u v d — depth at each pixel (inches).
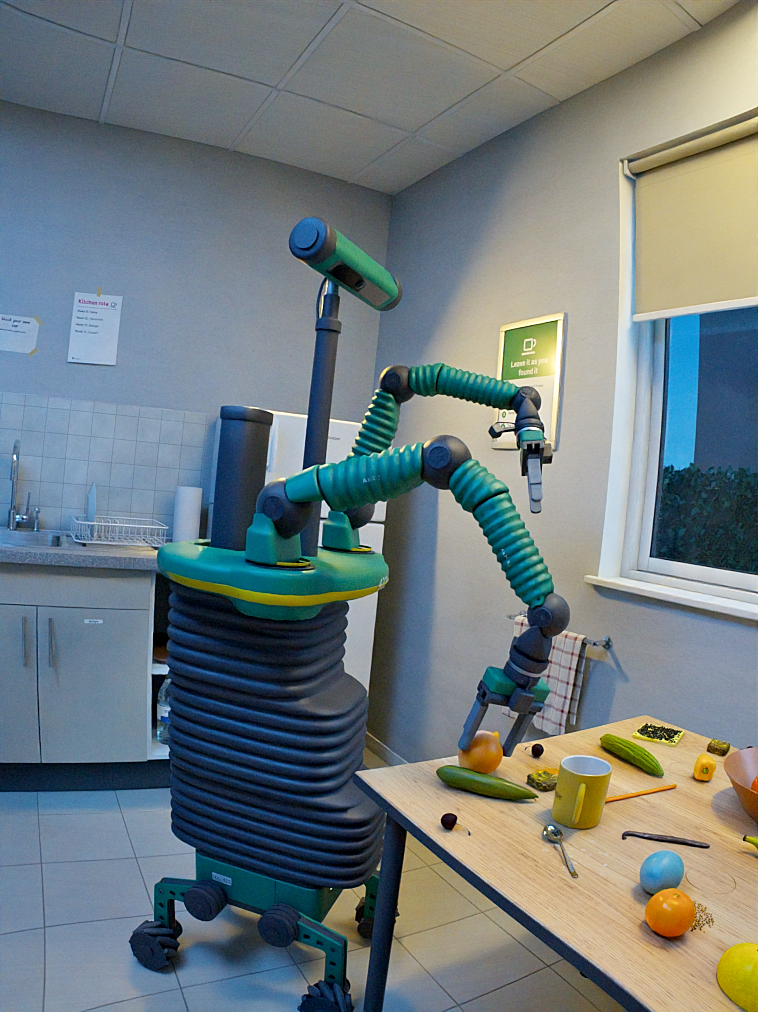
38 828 71.37
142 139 99.19
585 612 75.52
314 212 116.86
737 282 60.26
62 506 98.82
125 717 84.50
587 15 62.13
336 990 47.29
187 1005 47.58
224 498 55.24
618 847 33.00
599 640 71.34
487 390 58.19
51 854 66.47
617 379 73.72
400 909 67.24
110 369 101.35
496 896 28.73
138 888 63.94
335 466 46.11
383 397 60.71
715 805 37.93
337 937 49.17
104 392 101.20
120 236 99.67
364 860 51.58
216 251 108.41
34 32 70.80
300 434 92.82
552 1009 50.64
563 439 80.85
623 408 74.54
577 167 79.33
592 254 77.16
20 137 88.77
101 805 81.17
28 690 77.46
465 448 43.70
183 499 102.59
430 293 110.12
